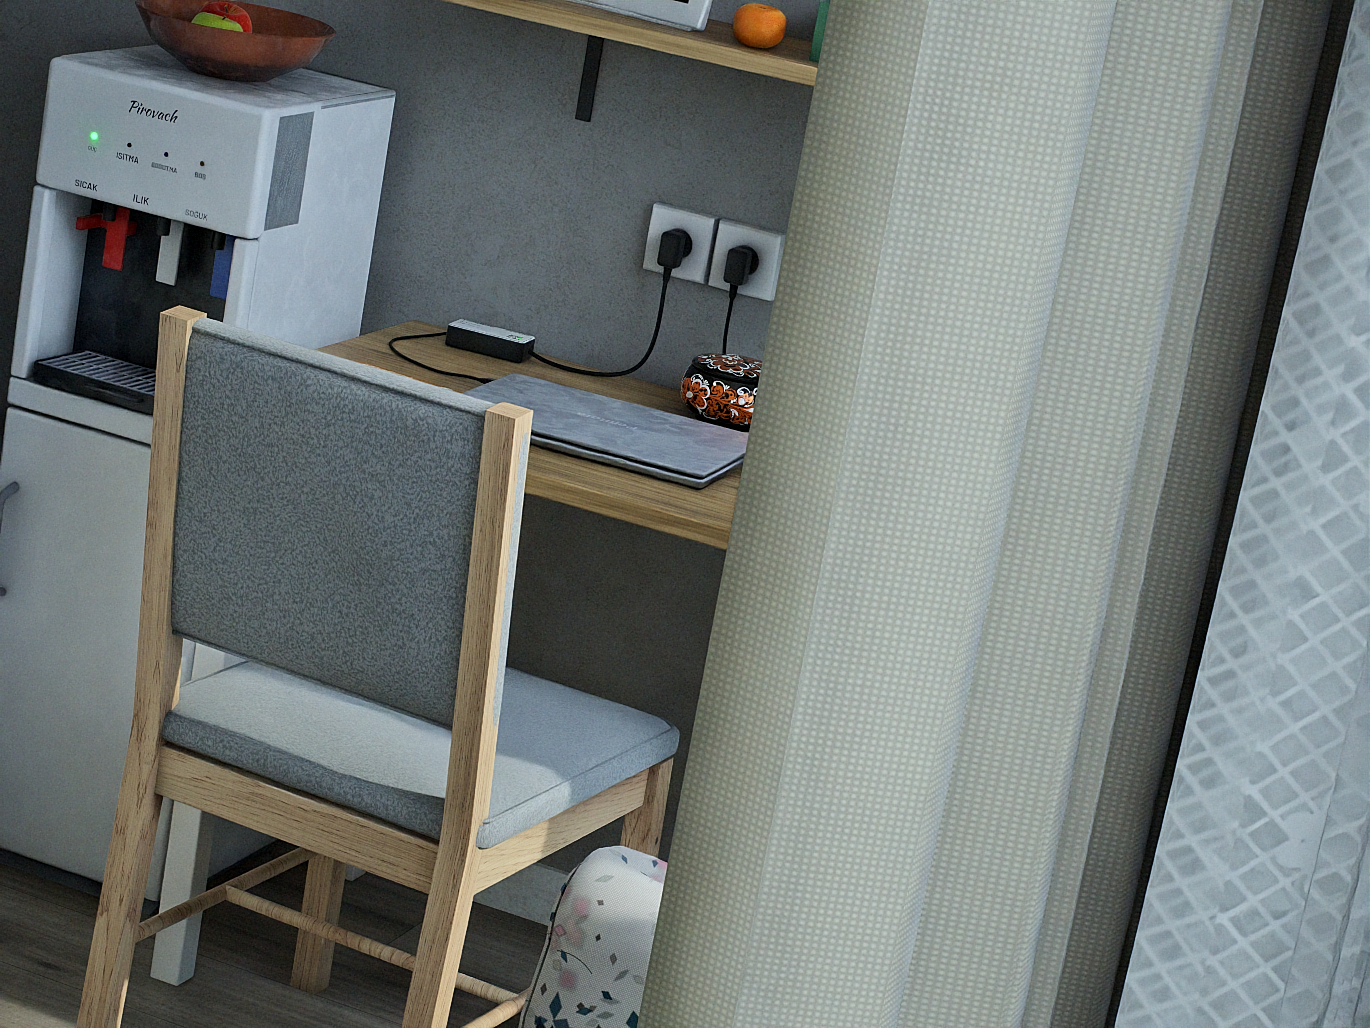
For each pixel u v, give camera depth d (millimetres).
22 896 4282
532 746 3716
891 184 663
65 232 4235
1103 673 835
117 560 4209
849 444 700
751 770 700
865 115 665
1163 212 757
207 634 3583
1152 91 750
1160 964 823
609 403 4049
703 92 4198
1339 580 902
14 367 4215
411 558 3424
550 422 3914
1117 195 757
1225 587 802
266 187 4054
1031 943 811
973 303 694
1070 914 850
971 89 682
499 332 4266
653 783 3875
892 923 730
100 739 4268
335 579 3479
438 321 4398
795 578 688
